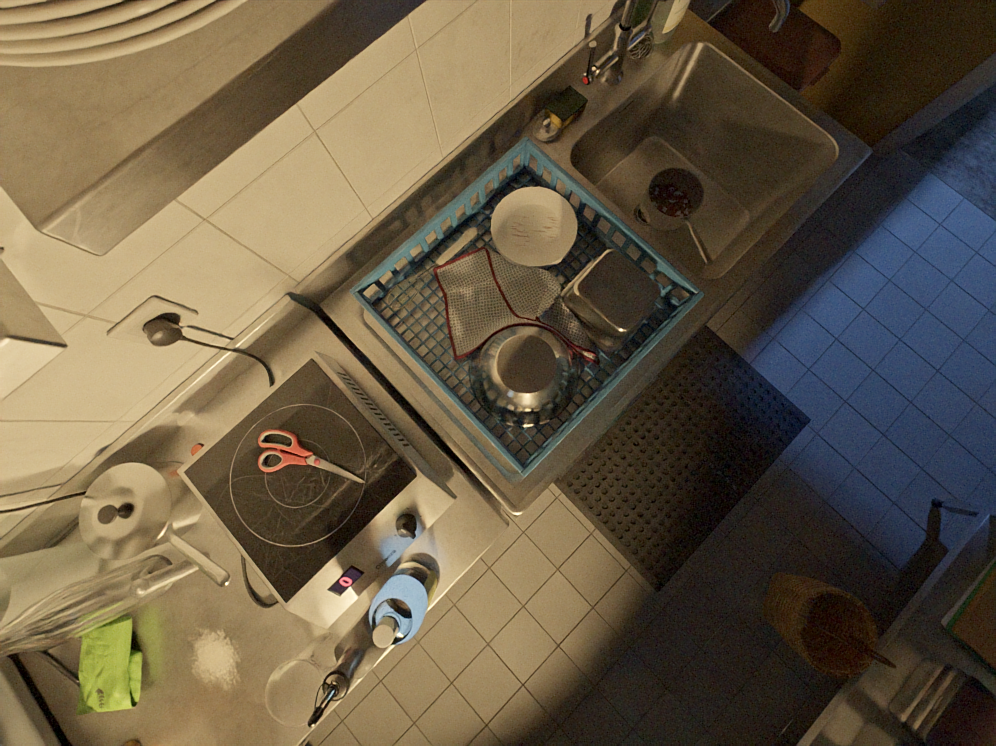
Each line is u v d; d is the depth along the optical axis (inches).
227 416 31.42
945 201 71.01
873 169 72.39
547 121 34.47
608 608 59.80
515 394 27.59
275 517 26.40
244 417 27.67
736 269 33.00
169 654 28.37
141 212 7.90
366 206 29.15
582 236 33.51
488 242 33.63
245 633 28.54
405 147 27.57
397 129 25.80
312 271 30.12
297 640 28.40
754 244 33.38
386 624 20.43
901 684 50.51
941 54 58.17
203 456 27.21
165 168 7.64
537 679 58.22
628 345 32.22
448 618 59.91
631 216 46.90
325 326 32.67
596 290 28.48
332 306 32.98
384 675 58.65
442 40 23.25
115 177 7.15
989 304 67.42
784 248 69.88
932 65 59.66
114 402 25.36
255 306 28.37
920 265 68.89
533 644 59.07
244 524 26.35
